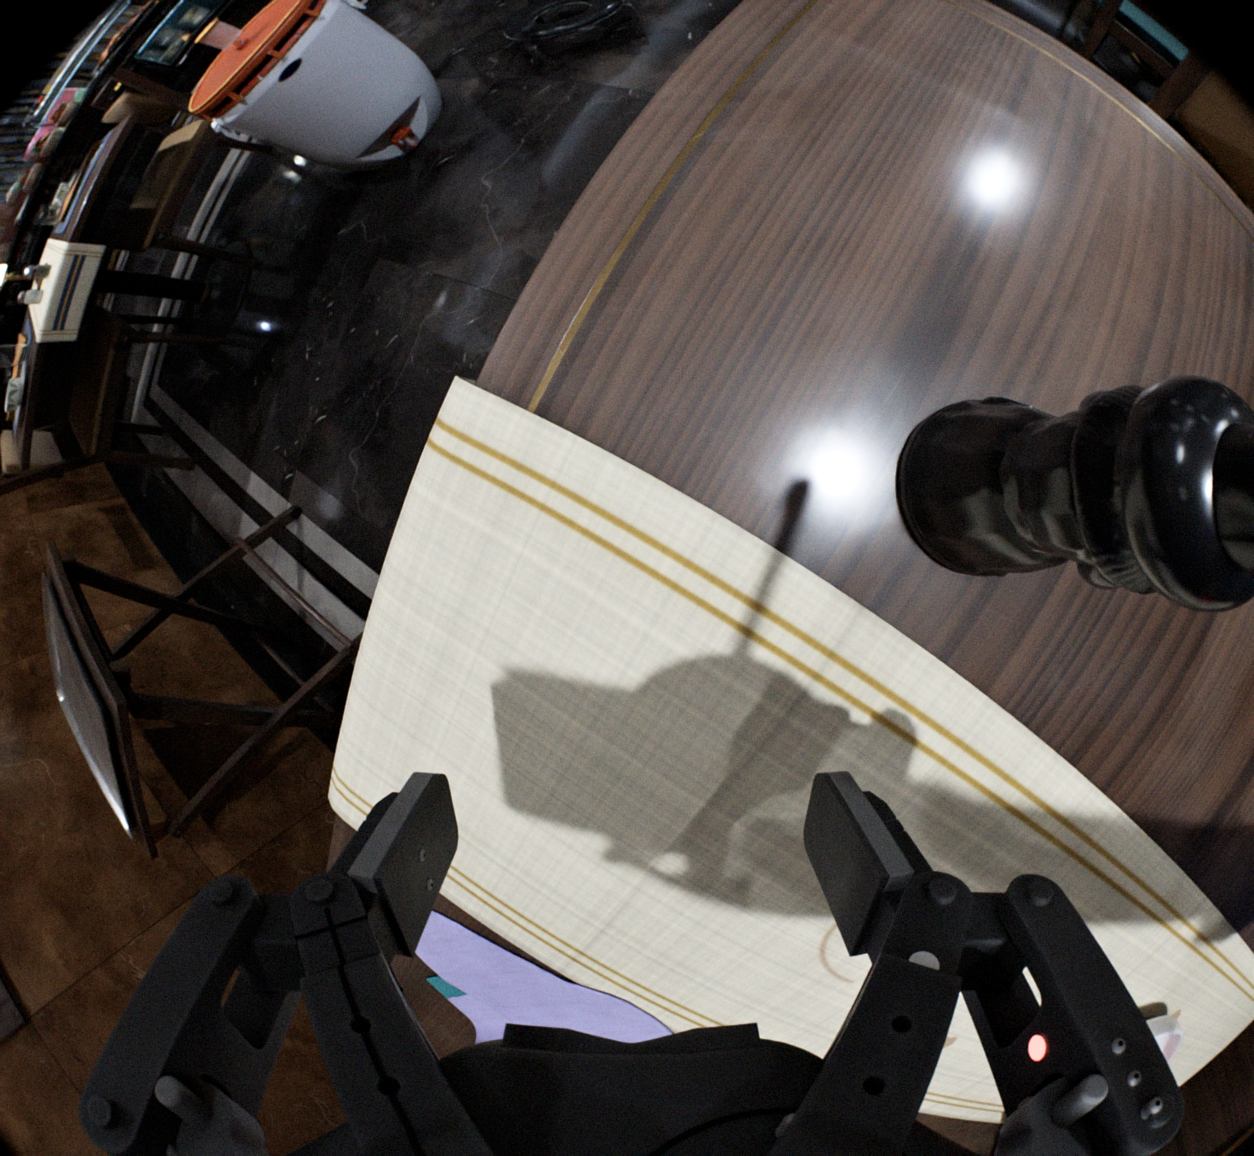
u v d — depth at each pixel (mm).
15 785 470
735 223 130
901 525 142
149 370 1336
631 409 157
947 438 107
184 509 1380
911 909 62
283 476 1171
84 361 779
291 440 1134
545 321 157
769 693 166
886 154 106
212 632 1263
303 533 1190
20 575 784
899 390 132
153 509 1474
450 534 183
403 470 1048
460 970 261
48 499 1059
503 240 851
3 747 487
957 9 57
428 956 270
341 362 1031
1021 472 77
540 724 196
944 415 116
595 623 178
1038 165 85
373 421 1042
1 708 531
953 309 118
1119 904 138
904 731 155
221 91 312
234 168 985
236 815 886
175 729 934
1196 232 59
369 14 665
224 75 298
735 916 194
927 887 66
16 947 254
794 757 170
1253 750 101
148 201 567
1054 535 70
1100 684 130
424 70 618
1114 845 136
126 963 449
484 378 168
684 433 155
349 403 1051
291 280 1020
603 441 163
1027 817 147
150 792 764
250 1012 53
